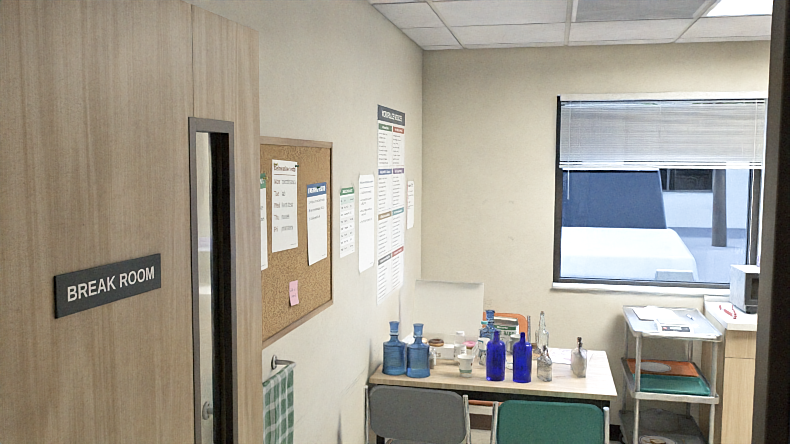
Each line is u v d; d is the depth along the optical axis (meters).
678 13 3.548
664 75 4.327
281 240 2.257
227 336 1.530
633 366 4.306
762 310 0.543
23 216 0.948
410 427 2.976
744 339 3.795
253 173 1.613
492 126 4.569
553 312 4.583
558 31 3.931
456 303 3.975
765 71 4.208
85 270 1.065
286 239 2.299
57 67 1.003
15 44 0.927
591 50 4.405
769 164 0.534
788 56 0.506
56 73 1.001
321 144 2.611
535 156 4.528
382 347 3.703
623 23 3.690
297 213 2.397
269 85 2.160
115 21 1.124
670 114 4.309
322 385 2.734
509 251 4.611
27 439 0.966
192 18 1.345
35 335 0.975
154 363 1.253
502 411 2.799
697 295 4.390
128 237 1.171
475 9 3.366
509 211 4.590
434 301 4.010
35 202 0.969
